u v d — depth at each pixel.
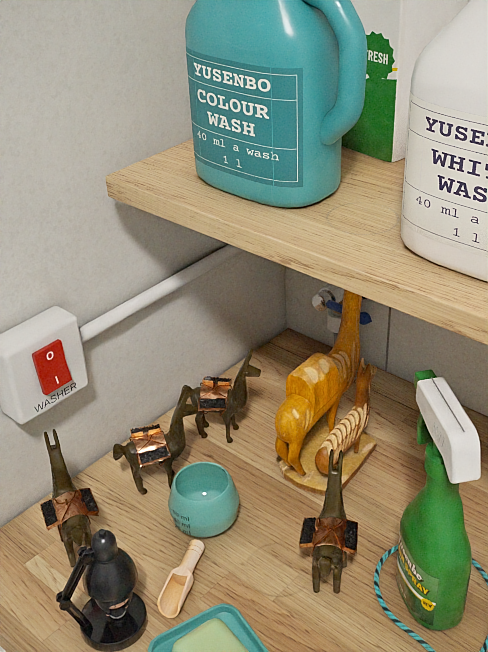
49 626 0.772
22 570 0.828
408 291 0.592
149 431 0.893
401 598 0.781
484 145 0.541
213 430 0.990
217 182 0.732
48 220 0.790
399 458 0.937
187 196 0.734
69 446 0.921
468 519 0.858
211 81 0.681
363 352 1.088
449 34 0.542
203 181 0.759
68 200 0.800
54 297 0.829
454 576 0.707
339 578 0.769
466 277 0.600
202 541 0.849
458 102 0.540
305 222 0.683
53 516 0.799
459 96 0.538
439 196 0.582
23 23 0.699
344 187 0.735
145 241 0.899
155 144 0.860
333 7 0.610
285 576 0.808
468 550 0.710
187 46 0.693
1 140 0.722
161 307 0.956
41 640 0.760
